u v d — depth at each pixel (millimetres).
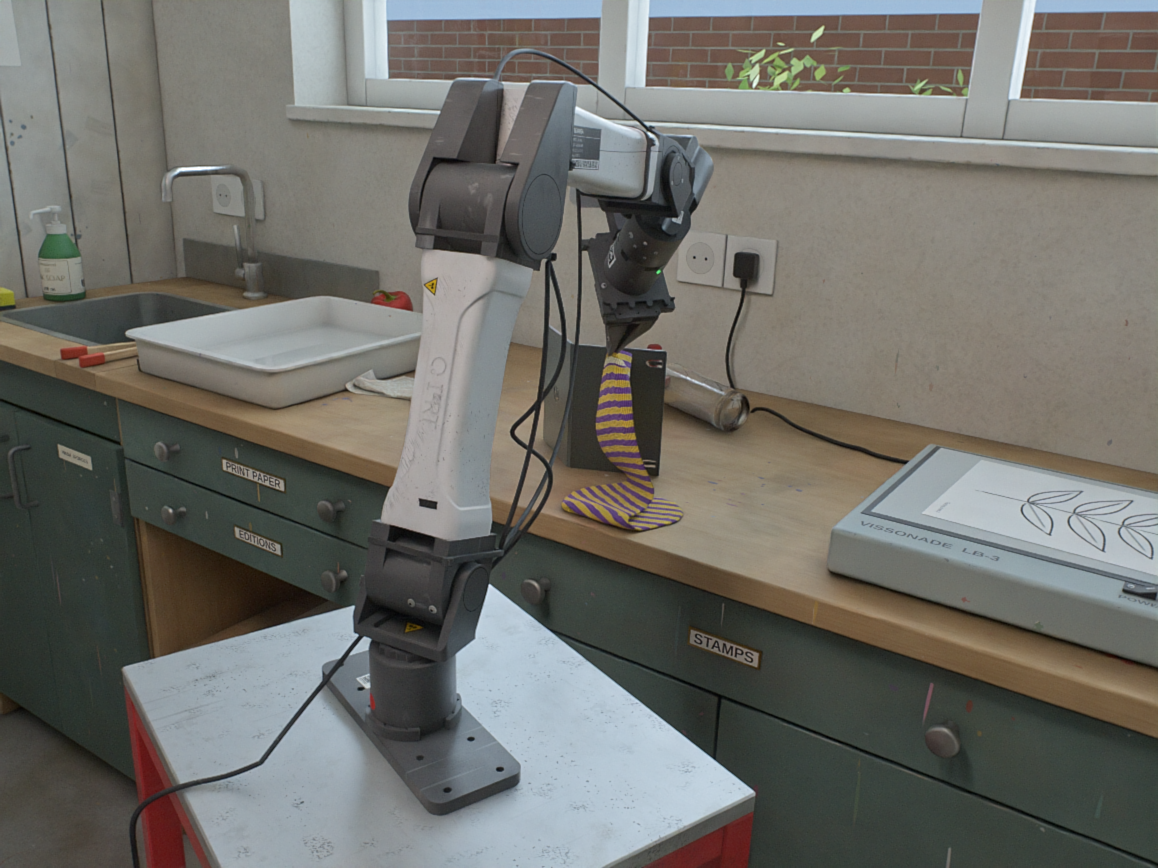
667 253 961
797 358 1558
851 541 959
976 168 1344
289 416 1395
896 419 1492
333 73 2108
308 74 2056
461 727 723
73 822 1896
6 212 2054
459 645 697
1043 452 1369
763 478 1233
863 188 1436
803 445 1359
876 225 1438
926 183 1385
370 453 1266
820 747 1001
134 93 2224
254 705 756
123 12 2166
